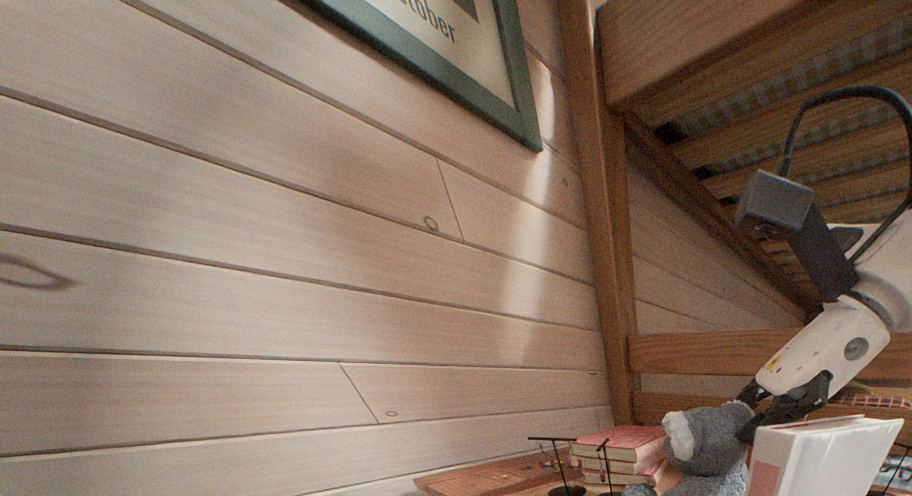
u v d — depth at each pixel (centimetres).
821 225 19.6
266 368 36.8
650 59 44.1
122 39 25.2
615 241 60.3
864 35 42.9
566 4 44.3
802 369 24.3
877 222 92.1
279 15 30.0
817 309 197.5
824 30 41.1
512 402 63.0
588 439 47.0
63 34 23.6
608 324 70.2
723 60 45.5
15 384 26.5
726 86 49.5
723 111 56.0
